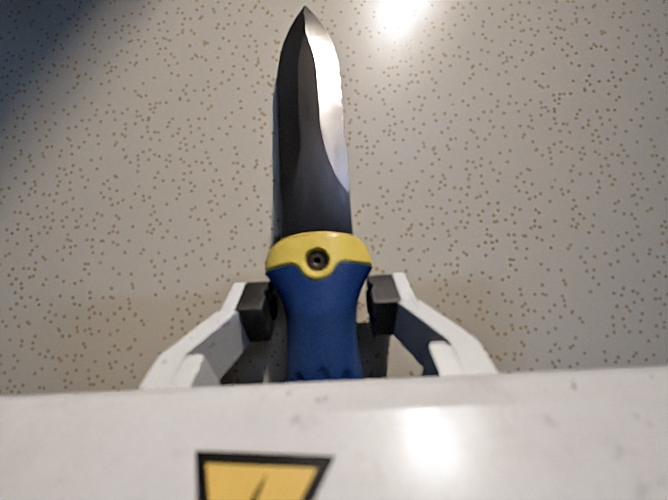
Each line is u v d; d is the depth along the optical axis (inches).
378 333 3.54
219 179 4.55
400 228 4.41
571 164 4.45
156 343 4.31
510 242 4.35
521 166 4.46
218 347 3.07
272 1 4.86
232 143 4.61
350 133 4.58
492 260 4.32
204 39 4.81
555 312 4.22
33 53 4.86
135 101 4.72
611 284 4.25
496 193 4.43
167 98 4.72
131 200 4.55
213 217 4.49
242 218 4.48
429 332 2.80
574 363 4.14
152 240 4.47
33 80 4.81
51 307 4.40
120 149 4.64
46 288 4.43
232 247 4.43
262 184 4.53
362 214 4.44
